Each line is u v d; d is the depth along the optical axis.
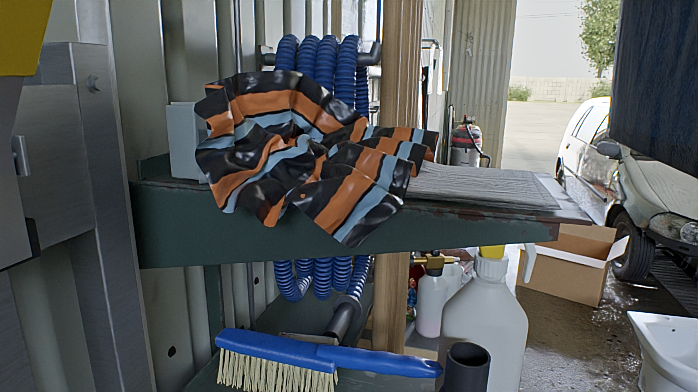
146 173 0.398
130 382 0.371
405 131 0.446
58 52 0.291
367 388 0.520
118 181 0.341
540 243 3.616
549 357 2.449
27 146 0.262
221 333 0.528
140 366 0.382
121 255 0.350
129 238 0.358
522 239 0.314
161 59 0.478
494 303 0.433
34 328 0.360
